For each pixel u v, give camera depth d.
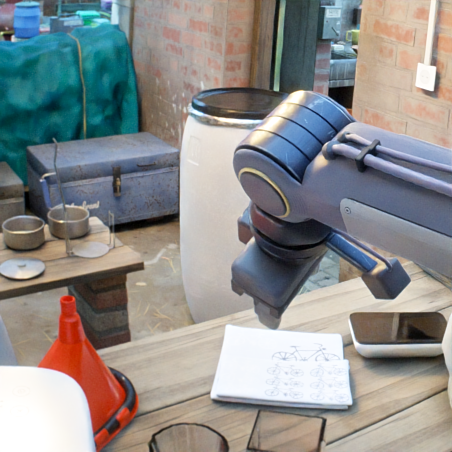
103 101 3.951
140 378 0.934
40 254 1.796
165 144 3.890
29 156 3.514
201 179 2.664
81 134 3.923
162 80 4.104
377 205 0.421
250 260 0.550
